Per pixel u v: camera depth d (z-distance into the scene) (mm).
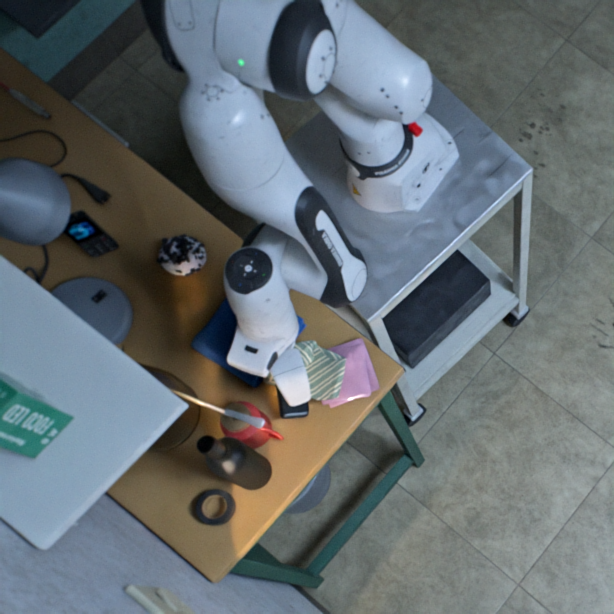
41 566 982
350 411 1591
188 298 1644
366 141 1446
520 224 1869
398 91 1288
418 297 2159
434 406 2420
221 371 1609
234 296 1275
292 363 1433
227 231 1679
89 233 1590
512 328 2478
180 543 1531
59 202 1323
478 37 2713
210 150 1048
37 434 1013
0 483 1033
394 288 1612
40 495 1029
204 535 1534
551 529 2335
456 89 2669
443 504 2351
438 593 2292
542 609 2282
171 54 1033
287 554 2317
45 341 1075
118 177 1704
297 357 1438
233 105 1026
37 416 992
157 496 1551
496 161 1678
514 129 2637
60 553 1072
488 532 2332
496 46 2706
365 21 1223
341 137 1471
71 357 1071
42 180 1308
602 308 2495
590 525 2338
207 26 991
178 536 1534
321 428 1583
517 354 2459
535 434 2400
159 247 1669
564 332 2476
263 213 1160
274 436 1559
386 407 1731
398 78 1281
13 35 2385
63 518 1023
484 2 2742
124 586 1136
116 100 2648
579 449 2390
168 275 1655
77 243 1601
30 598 876
